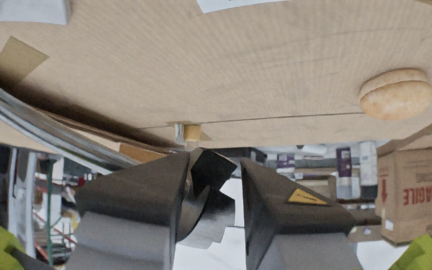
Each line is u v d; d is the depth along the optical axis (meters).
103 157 0.084
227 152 0.746
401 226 0.657
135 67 0.221
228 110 0.354
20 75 0.211
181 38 0.172
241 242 3.210
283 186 0.071
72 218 2.940
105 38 0.166
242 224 3.277
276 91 0.269
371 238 2.086
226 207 0.089
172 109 0.361
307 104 0.304
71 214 3.036
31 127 0.068
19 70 0.198
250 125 0.438
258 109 0.341
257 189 0.070
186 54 0.197
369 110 0.217
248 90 0.273
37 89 0.264
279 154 0.957
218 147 0.702
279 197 0.061
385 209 0.736
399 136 0.437
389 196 0.705
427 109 0.249
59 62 0.197
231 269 3.157
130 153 0.455
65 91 0.280
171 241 0.052
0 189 2.725
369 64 0.177
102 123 0.471
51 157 2.508
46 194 3.519
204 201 0.085
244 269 3.074
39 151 0.951
